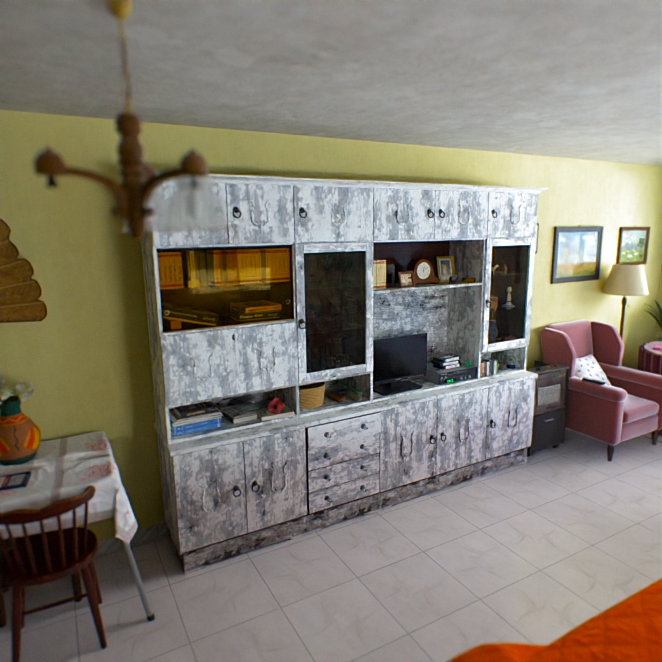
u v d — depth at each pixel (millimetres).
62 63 1786
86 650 2289
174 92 2173
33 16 1399
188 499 2706
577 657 1683
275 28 1506
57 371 2728
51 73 1894
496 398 3744
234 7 1361
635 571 2761
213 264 2708
